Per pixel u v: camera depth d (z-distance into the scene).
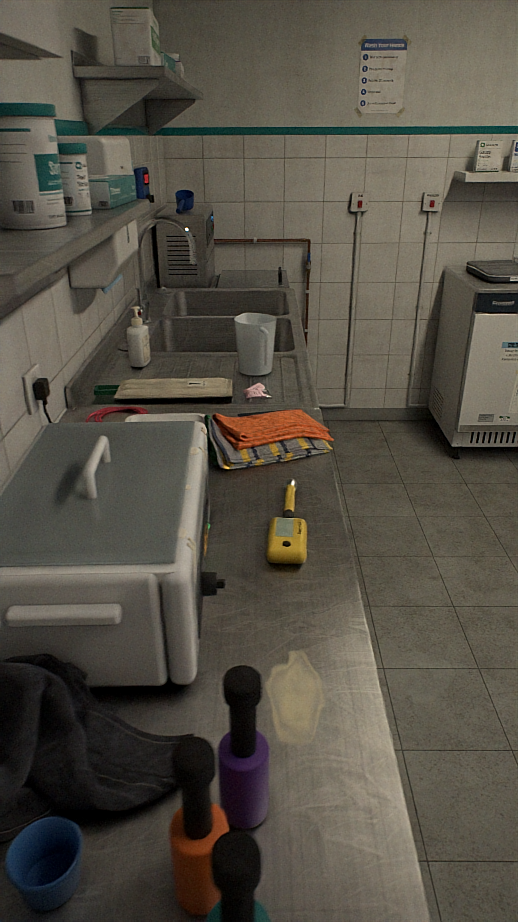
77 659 0.724
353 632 0.848
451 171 3.147
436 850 1.500
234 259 3.346
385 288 3.409
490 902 1.398
